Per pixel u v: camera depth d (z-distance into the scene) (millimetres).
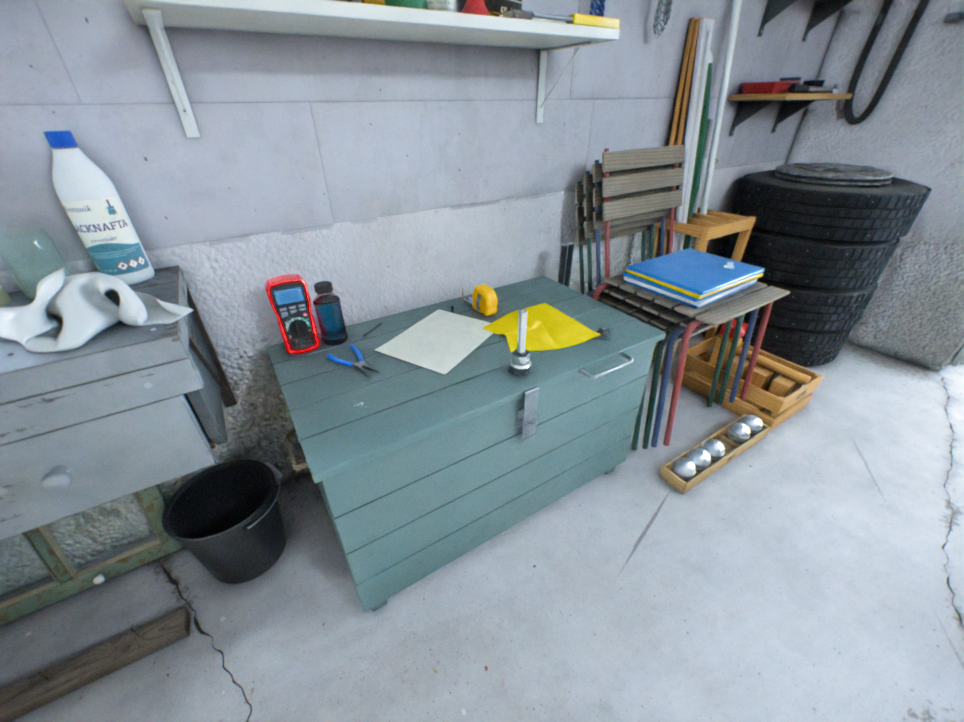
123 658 902
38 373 574
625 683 879
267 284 904
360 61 937
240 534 971
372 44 935
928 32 1598
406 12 733
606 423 1166
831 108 1902
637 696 860
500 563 1112
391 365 961
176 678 896
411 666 910
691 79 1424
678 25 1360
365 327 1126
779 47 1674
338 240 1097
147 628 951
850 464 1397
